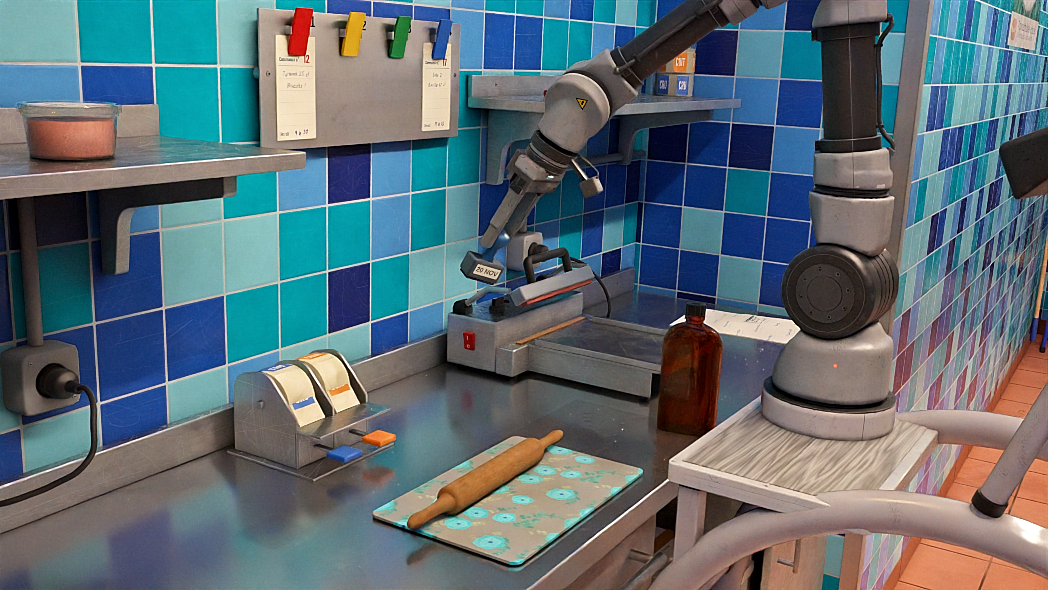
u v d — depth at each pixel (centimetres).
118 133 127.8
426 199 186.2
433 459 149.4
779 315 243.4
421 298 189.6
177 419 144.7
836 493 115.5
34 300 120.8
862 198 131.2
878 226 131.7
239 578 114.1
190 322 144.0
